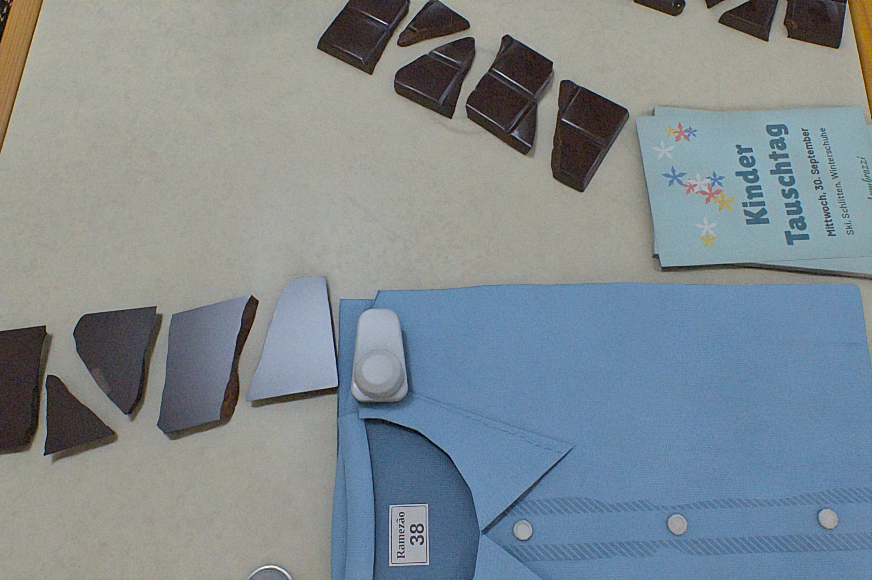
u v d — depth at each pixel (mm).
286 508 379
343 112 463
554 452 376
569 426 383
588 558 360
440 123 460
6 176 447
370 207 440
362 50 469
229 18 489
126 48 481
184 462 387
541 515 368
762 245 424
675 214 431
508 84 463
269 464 387
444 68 464
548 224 436
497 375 396
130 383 394
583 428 382
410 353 398
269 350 400
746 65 476
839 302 401
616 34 484
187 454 389
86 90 469
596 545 361
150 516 378
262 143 455
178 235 433
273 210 439
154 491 382
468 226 435
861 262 420
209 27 486
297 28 486
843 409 382
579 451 378
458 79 465
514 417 387
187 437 392
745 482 368
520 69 465
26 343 402
